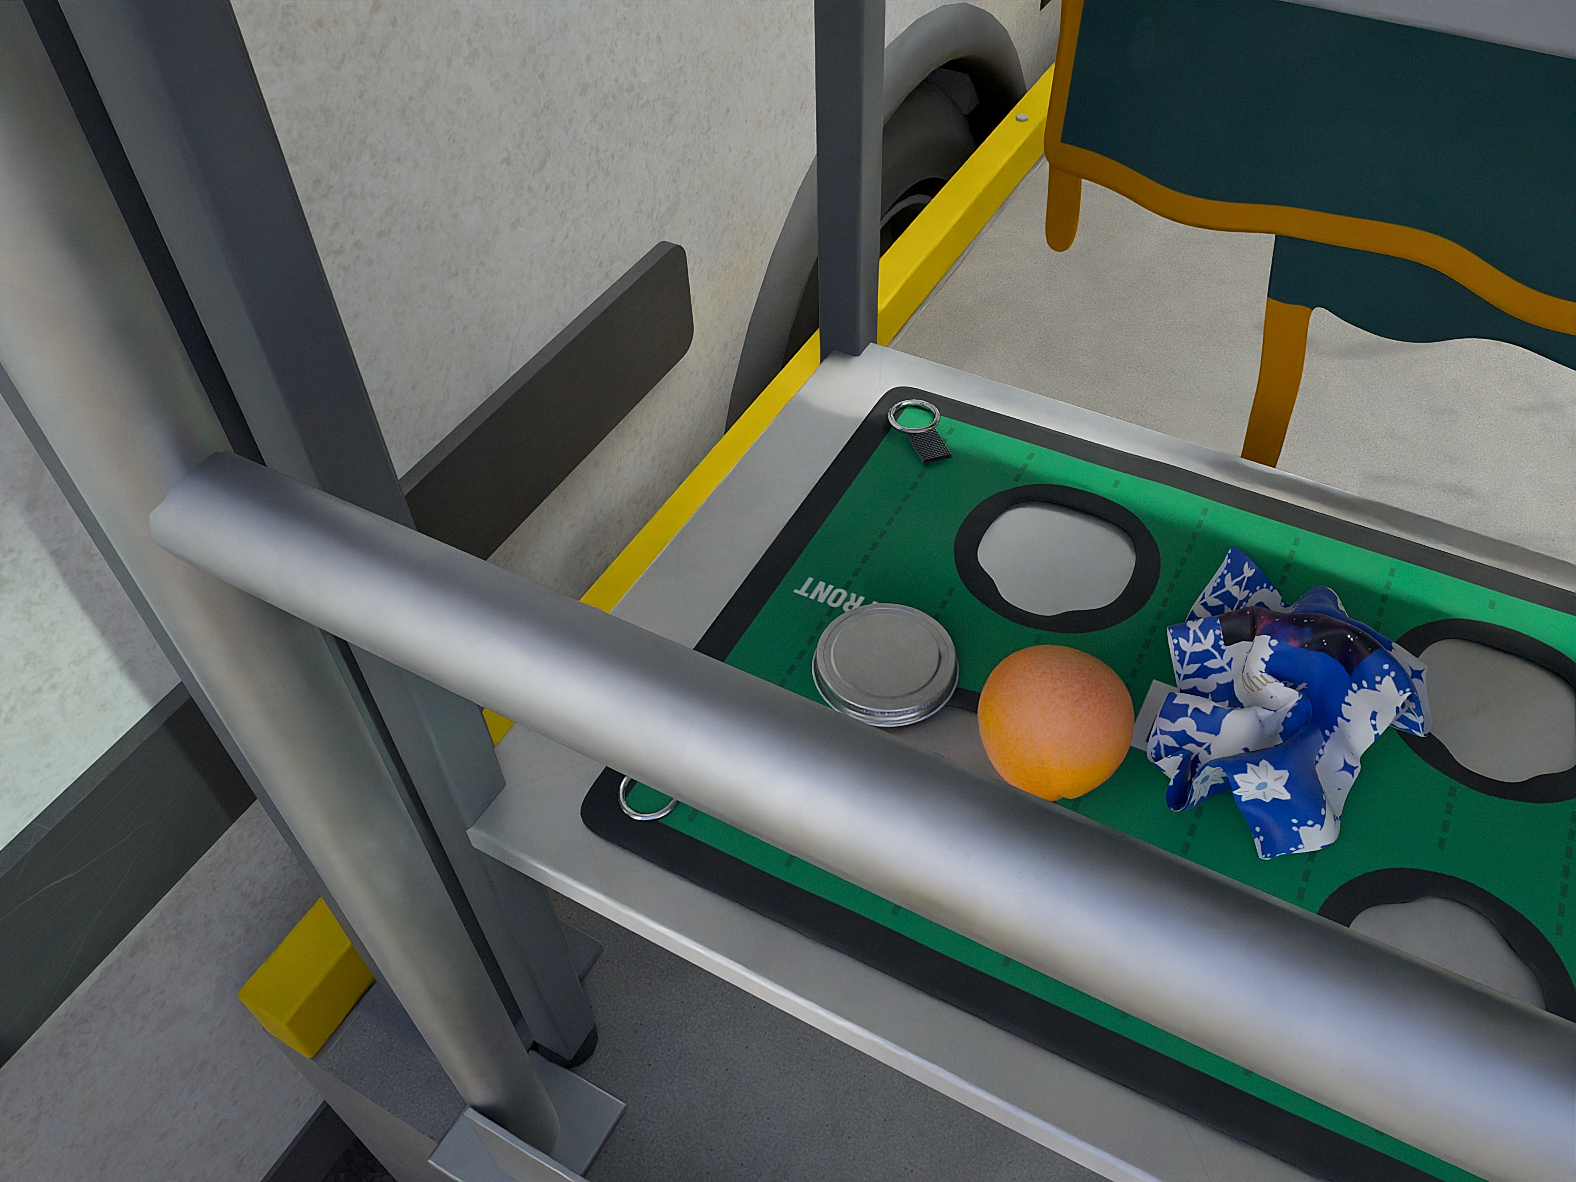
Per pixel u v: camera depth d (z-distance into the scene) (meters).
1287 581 0.664
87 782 0.674
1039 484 0.719
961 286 1.371
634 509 1.136
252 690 0.397
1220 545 0.683
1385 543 0.680
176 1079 0.838
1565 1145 0.215
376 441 0.430
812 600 0.664
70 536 0.619
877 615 0.642
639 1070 0.801
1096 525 0.699
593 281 0.951
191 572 0.356
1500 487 1.137
